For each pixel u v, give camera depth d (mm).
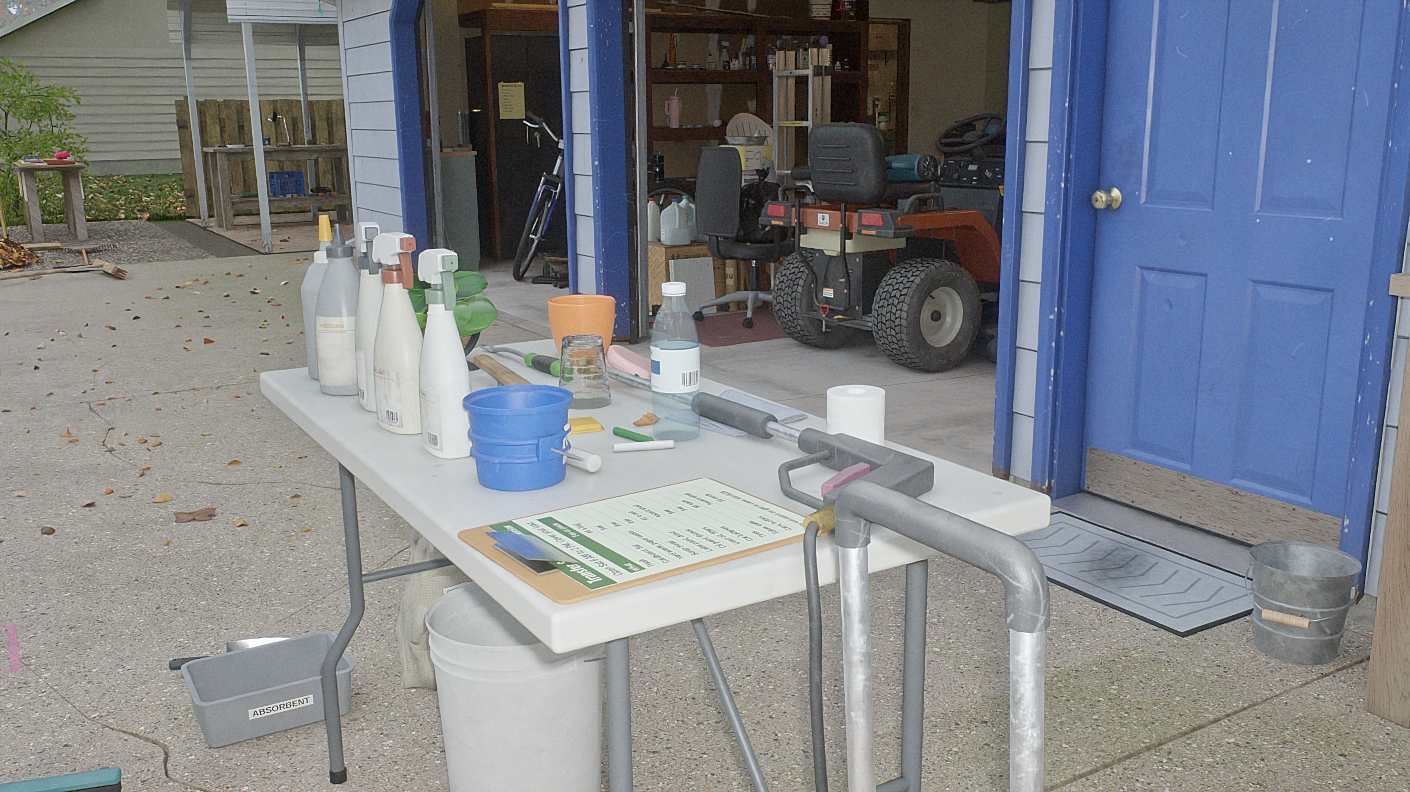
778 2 11431
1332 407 2960
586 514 1288
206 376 5585
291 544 3371
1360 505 2784
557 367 1972
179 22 12762
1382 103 2761
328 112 14927
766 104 11575
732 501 1324
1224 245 3158
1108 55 3395
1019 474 3754
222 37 13004
